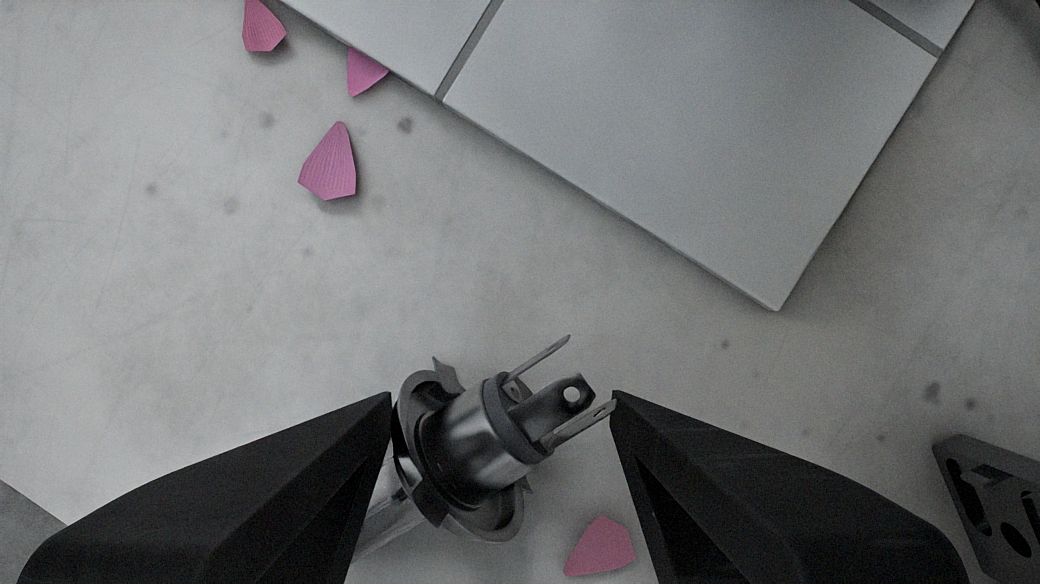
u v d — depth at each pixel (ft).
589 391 0.407
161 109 0.518
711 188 0.507
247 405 0.532
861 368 0.536
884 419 0.539
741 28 0.501
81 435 0.531
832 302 0.533
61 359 0.528
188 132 0.519
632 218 0.508
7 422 0.530
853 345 0.535
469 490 0.435
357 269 0.527
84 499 0.534
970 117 0.527
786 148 0.506
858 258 0.531
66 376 0.528
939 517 0.544
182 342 0.528
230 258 0.525
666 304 0.531
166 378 0.530
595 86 0.502
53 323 0.526
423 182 0.524
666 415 0.399
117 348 0.528
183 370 0.529
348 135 0.521
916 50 0.504
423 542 0.539
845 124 0.506
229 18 0.515
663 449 0.362
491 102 0.502
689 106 0.504
